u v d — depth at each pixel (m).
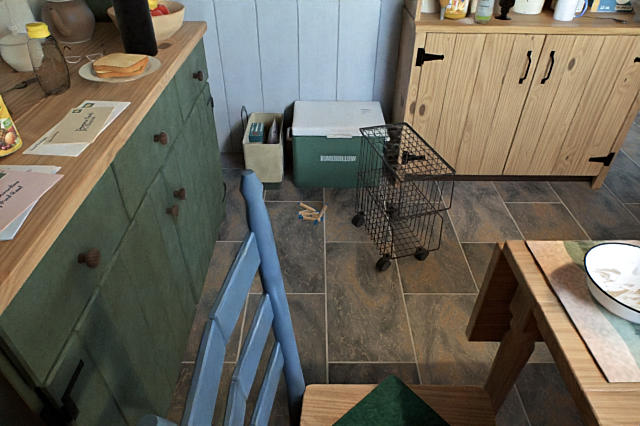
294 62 2.236
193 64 1.445
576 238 1.987
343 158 2.170
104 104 0.980
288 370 0.833
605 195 2.262
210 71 2.261
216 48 2.189
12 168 0.752
